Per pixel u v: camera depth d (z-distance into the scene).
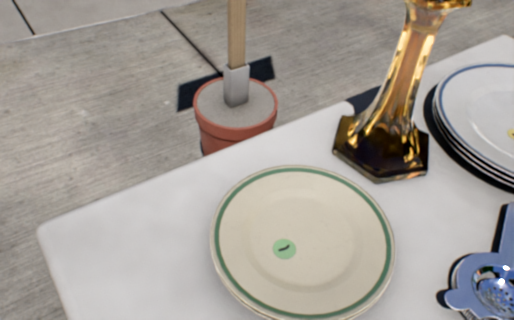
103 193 1.392
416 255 0.450
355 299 0.392
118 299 0.394
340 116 0.590
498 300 0.424
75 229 0.439
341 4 2.377
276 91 1.818
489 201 0.508
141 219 0.453
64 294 0.397
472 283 0.416
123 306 0.390
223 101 1.244
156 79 1.806
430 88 0.650
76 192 1.387
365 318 0.400
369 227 0.449
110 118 1.627
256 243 0.429
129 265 0.417
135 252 0.427
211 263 0.425
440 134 0.581
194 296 0.401
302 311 0.379
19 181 1.400
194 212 0.464
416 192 0.508
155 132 1.596
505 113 0.592
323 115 0.589
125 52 1.916
